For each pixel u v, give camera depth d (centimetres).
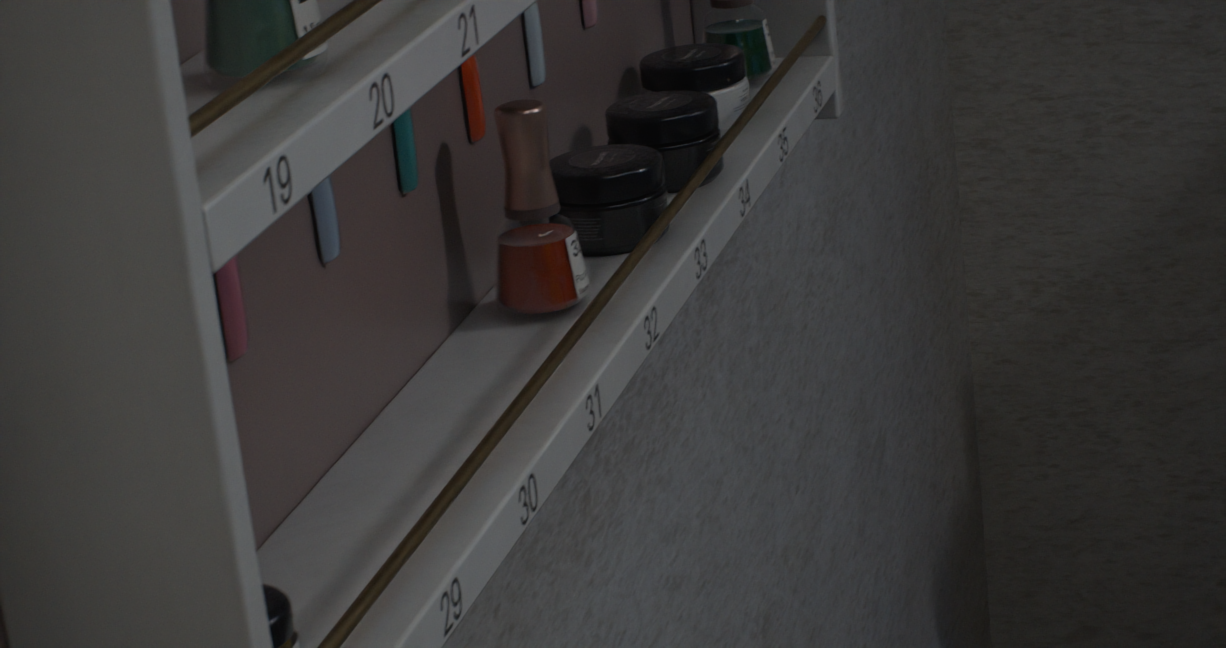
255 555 65.6
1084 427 212.1
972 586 211.3
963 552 207.6
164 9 61.4
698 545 134.5
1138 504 213.0
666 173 110.4
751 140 116.9
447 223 98.0
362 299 90.2
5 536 66.1
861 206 173.5
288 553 81.1
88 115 61.9
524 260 97.3
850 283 169.8
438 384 93.2
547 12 109.3
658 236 100.5
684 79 116.9
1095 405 211.3
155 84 61.3
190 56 78.0
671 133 110.0
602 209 103.4
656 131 109.9
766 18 129.3
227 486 64.3
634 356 96.5
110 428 64.4
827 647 161.8
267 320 82.8
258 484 82.0
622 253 104.3
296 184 68.4
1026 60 204.1
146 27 60.9
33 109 62.2
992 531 216.7
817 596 159.4
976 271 210.2
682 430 132.1
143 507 64.9
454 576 78.7
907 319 187.5
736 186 111.0
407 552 75.8
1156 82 202.2
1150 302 207.6
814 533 159.0
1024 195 207.4
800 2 128.7
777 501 150.4
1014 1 202.9
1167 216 205.2
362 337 90.1
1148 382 209.6
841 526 166.0
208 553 64.8
